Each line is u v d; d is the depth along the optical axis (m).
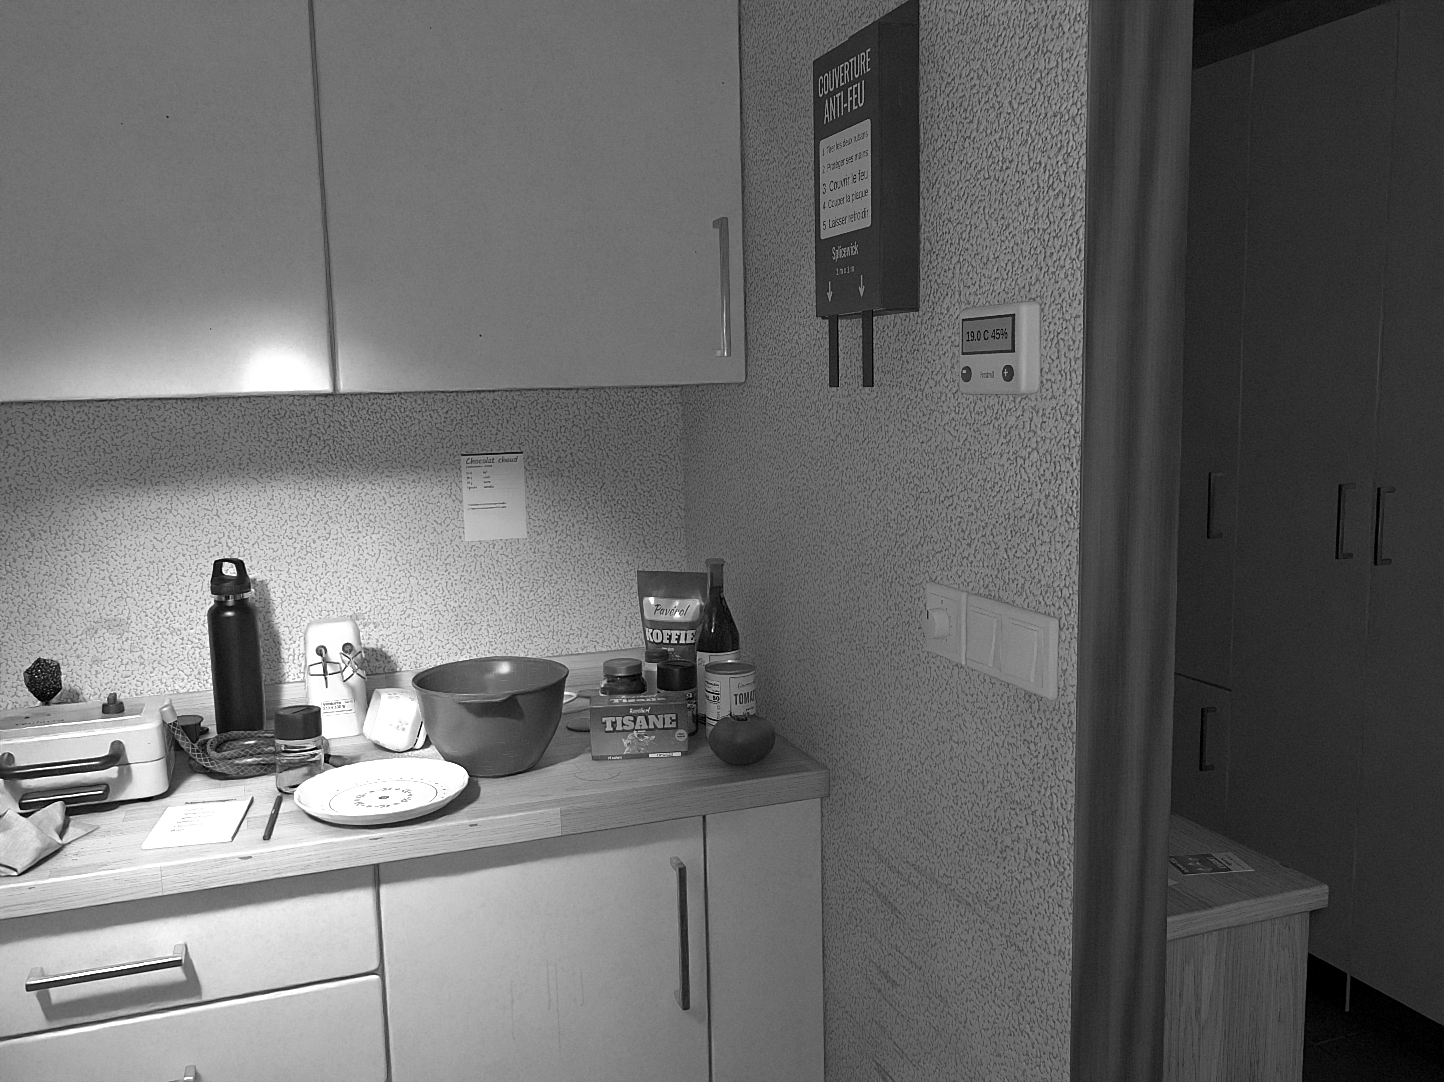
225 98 1.554
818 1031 1.729
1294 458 2.708
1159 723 1.147
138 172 1.530
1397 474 2.460
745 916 1.667
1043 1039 1.211
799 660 1.732
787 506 1.736
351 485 1.982
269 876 1.416
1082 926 1.146
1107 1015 1.169
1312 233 2.619
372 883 1.489
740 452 1.898
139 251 1.542
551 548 2.107
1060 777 1.154
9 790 1.515
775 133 1.685
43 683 1.752
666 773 1.647
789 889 1.685
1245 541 2.863
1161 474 1.113
